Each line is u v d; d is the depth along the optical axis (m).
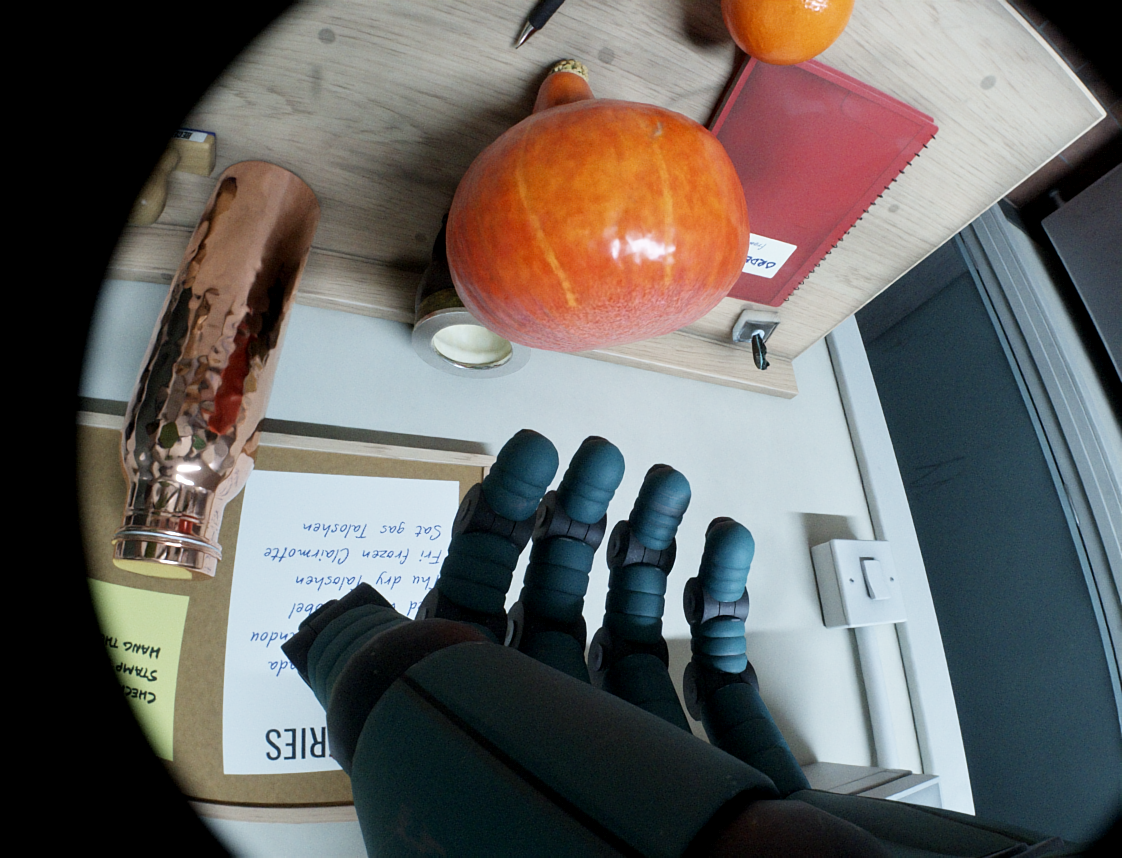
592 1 0.248
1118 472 1.077
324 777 0.271
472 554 0.106
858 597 0.494
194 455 0.235
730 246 0.252
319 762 0.273
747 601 0.123
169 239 0.330
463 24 0.250
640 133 0.217
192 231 0.342
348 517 0.333
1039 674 1.119
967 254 1.430
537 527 0.127
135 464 0.221
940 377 1.462
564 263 0.221
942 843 0.056
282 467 0.325
